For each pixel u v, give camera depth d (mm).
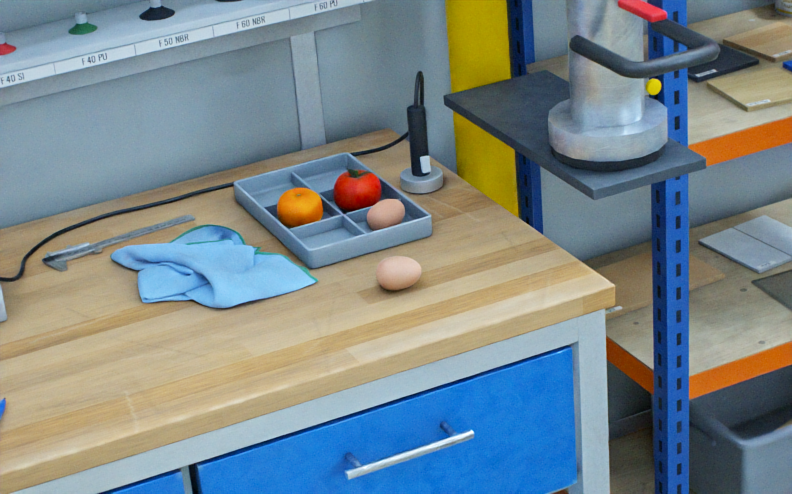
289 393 2063
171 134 2598
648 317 2792
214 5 2443
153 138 2588
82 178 2566
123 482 2026
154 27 2382
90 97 2522
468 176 2661
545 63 2781
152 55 2519
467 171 2659
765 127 2499
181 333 2195
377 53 2690
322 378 2074
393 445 2167
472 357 2168
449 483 2228
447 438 2147
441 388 2168
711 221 3101
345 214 2409
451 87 2620
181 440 2026
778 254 2928
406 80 2729
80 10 2464
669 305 2549
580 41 2189
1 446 1993
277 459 2102
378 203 2377
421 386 2152
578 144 2263
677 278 2536
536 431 2255
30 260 2421
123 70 2510
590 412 2284
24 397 2088
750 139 2496
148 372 2115
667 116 2414
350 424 2127
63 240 2469
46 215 2565
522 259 2290
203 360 2129
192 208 2525
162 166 2612
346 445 2137
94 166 2566
